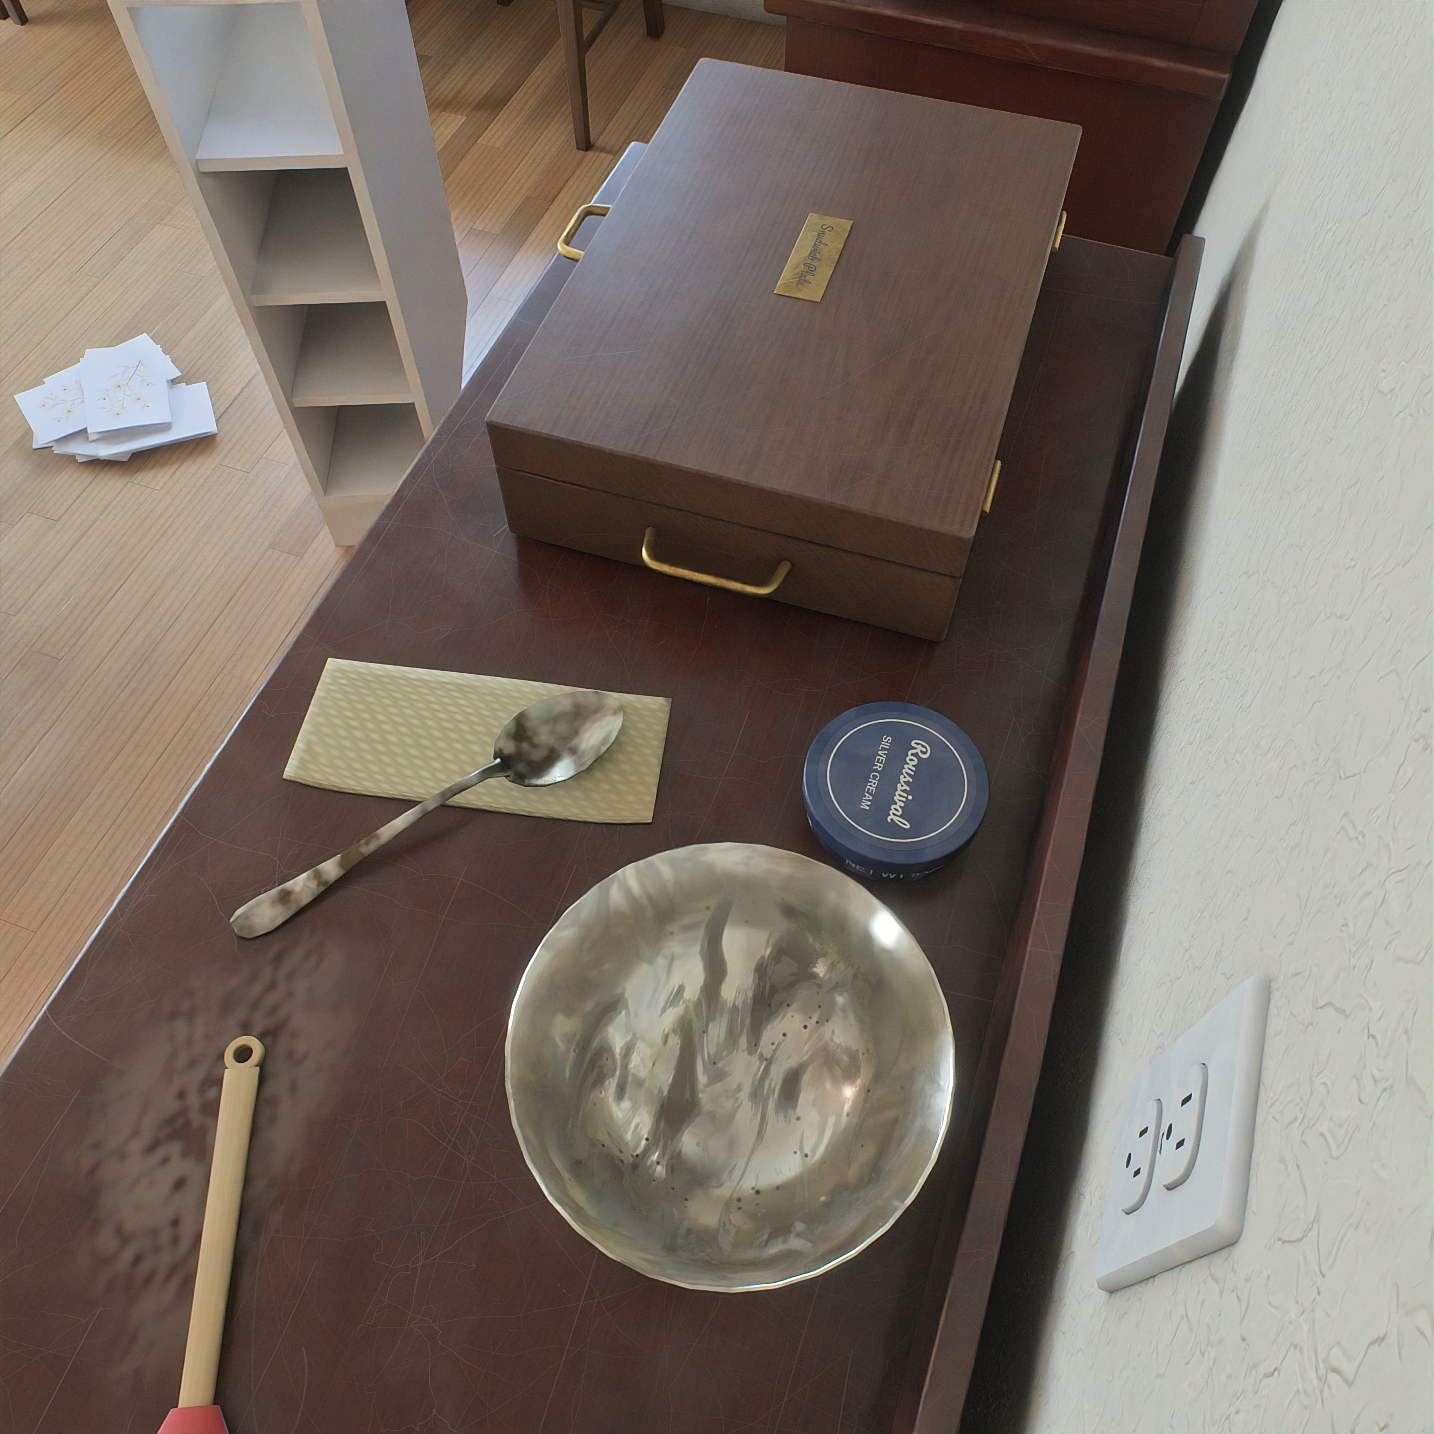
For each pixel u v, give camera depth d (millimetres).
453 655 670
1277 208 708
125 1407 473
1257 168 858
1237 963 347
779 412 640
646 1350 485
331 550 1822
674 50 2582
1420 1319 195
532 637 677
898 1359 484
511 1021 474
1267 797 367
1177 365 740
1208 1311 287
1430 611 282
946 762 598
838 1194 476
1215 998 358
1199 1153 312
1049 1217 492
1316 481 424
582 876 597
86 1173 520
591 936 512
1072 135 779
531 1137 456
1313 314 515
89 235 2229
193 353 2057
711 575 649
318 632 678
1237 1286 274
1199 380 821
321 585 1786
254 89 1370
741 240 718
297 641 674
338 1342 486
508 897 591
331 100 1234
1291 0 970
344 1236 507
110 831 1563
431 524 722
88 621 1747
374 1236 507
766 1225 474
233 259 1402
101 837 1559
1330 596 366
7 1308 492
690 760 634
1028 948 504
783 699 655
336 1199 515
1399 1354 198
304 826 612
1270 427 533
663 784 626
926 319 681
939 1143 449
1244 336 685
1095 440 763
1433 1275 195
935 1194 518
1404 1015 233
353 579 699
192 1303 493
